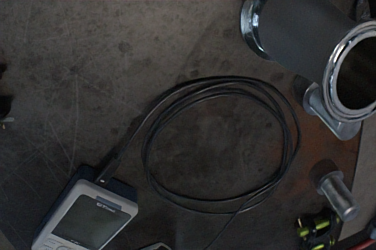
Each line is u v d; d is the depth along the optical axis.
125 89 0.227
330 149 0.274
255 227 0.303
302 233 0.292
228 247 0.311
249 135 0.254
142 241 0.291
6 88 0.216
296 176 0.281
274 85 0.240
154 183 0.258
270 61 0.232
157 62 0.222
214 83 0.233
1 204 0.257
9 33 0.202
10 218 0.265
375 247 0.385
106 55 0.216
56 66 0.215
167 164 0.256
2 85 0.215
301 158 0.273
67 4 0.200
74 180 0.237
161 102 0.223
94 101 0.228
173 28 0.215
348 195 0.235
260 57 0.230
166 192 0.262
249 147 0.259
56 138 0.236
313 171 0.274
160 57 0.221
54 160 0.243
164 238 0.292
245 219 0.295
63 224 0.232
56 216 0.232
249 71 0.233
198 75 0.229
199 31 0.218
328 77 0.126
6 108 0.203
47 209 0.263
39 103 0.223
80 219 0.231
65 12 0.202
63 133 0.235
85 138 0.238
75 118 0.231
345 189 0.242
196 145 0.252
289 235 0.319
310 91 0.222
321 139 0.268
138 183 0.260
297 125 0.253
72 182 0.239
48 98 0.223
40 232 0.247
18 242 0.280
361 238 0.359
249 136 0.255
